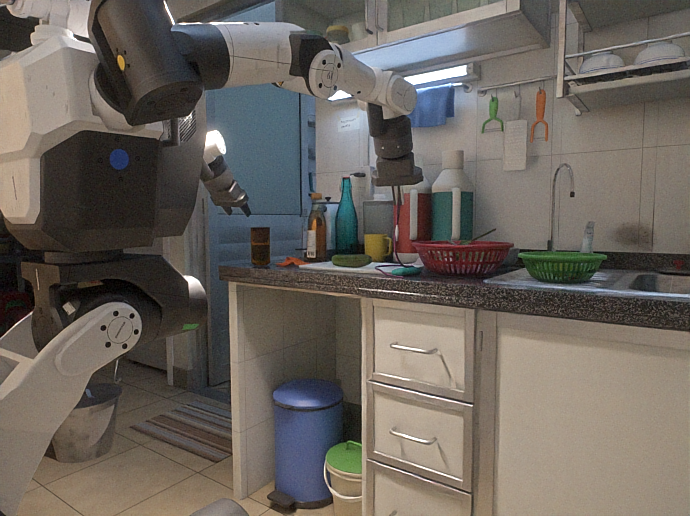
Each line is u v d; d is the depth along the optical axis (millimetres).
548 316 1021
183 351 2796
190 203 848
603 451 980
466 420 1146
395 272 1259
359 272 1362
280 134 3228
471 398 1134
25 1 685
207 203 2749
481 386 1118
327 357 2065
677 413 901
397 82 951
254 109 3027
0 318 4050
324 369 2051
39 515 1610
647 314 895
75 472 1885
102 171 697
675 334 889
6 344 766
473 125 1683
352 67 871
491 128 1647
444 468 1196
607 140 1444
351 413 2054
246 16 3147
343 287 1309
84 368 714
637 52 1385
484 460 1126
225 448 2065
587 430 995
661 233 1380
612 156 1439
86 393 2021
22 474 685
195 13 2553
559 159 1526
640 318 902
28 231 713
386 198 1911
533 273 1165
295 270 1439
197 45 639
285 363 1847
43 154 660
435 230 1622
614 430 965
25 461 687
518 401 1075
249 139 3004
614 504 975
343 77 868
